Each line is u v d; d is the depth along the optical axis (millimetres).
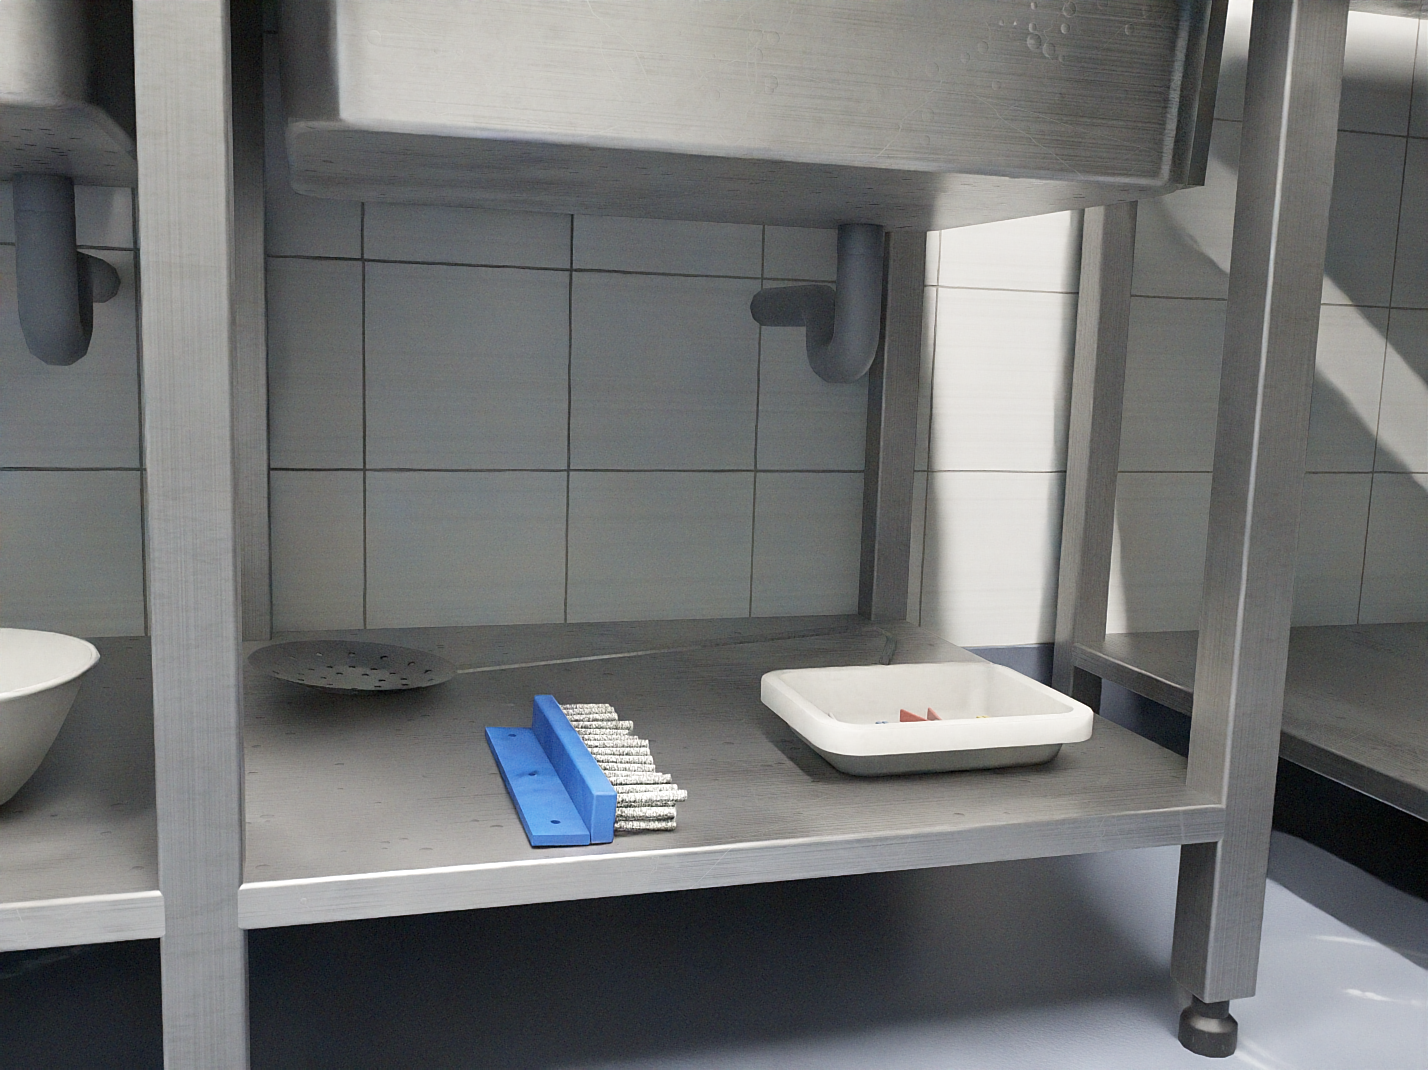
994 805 835
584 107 709
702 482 1405
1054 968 1002
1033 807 834
